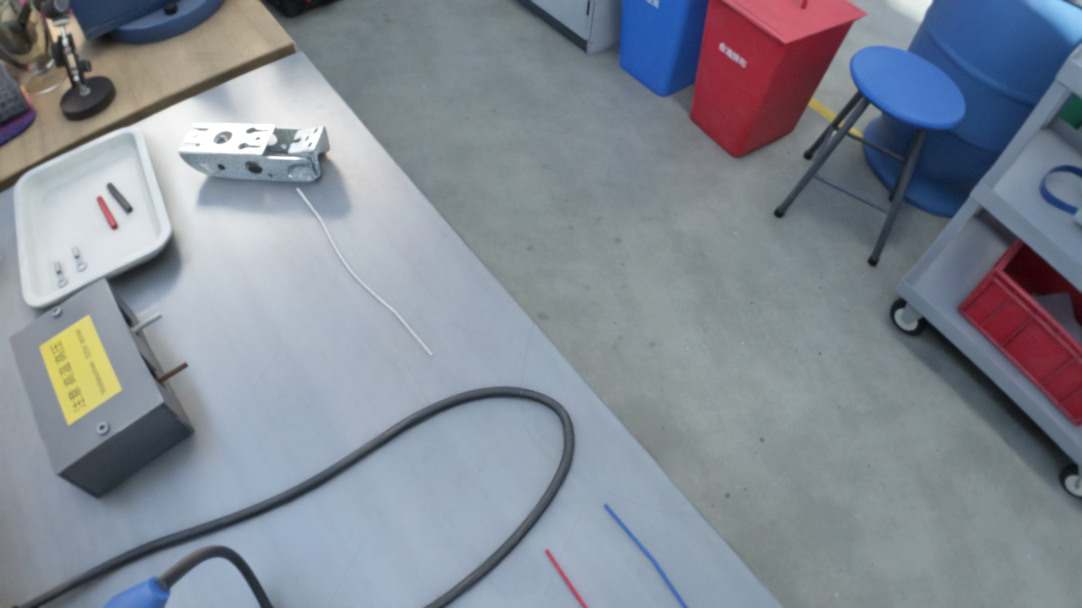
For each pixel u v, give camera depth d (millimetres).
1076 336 1299
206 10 645
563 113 1860
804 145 1849
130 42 623
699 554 362
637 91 1942
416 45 2027
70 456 321
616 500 379
